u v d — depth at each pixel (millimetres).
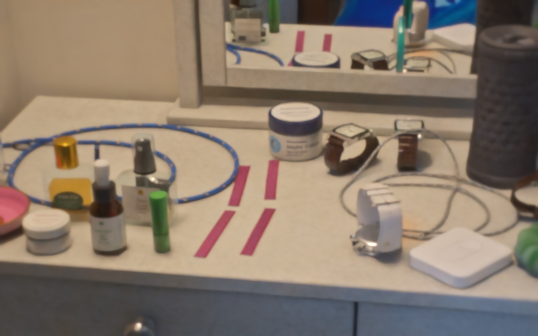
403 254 1030
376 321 1012
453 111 1311
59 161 1063
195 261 1024
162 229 1024
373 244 1021
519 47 1068
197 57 1302
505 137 1121
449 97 1341
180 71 1307
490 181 1148
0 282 1062
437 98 1344
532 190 1148
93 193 1009
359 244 1030
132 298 1045
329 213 1107
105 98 1422
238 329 1043
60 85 1423
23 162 1228
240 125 1303
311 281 989
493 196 1136
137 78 1399
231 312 1034
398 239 1005
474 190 1149
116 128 1309
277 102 1345
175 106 1338
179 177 1187
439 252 1003
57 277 1033
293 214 1106
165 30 1358
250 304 1026
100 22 1367
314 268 1009
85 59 1397
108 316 1062
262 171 1198
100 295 1050
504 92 1096
